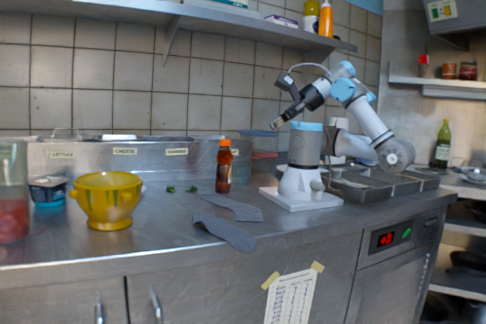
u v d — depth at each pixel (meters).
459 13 1.066
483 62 1.394
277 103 1.364
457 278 1.191
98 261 0.432
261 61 1.291
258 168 1.249
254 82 1.292
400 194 0.896
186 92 1.162
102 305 0.472
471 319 1.217
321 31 1.154
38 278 0.391
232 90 1.251
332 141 0.828
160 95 1.117
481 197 1.026
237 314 0.614
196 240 0.531
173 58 1.115
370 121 0.683
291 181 0.778
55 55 0.920
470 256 1.355
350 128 1.613
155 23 1.019
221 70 1.214
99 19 0.955
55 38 0.910
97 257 0.432
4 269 0.367
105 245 0.475
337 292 0.765
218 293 0.581
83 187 0.497
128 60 1.039
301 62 1.390
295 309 0.696
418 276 0.998
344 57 1.515
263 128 1.350
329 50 1.214
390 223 0.826
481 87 1.266
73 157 0.804
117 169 0.870
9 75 0.862
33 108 0.915
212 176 1.020
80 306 0.455
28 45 0.874
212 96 1.215
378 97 1.690
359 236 0.762
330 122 1.410
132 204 0.544
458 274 1.226
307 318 0.726
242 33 1.131
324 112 1.504
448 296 1.481
